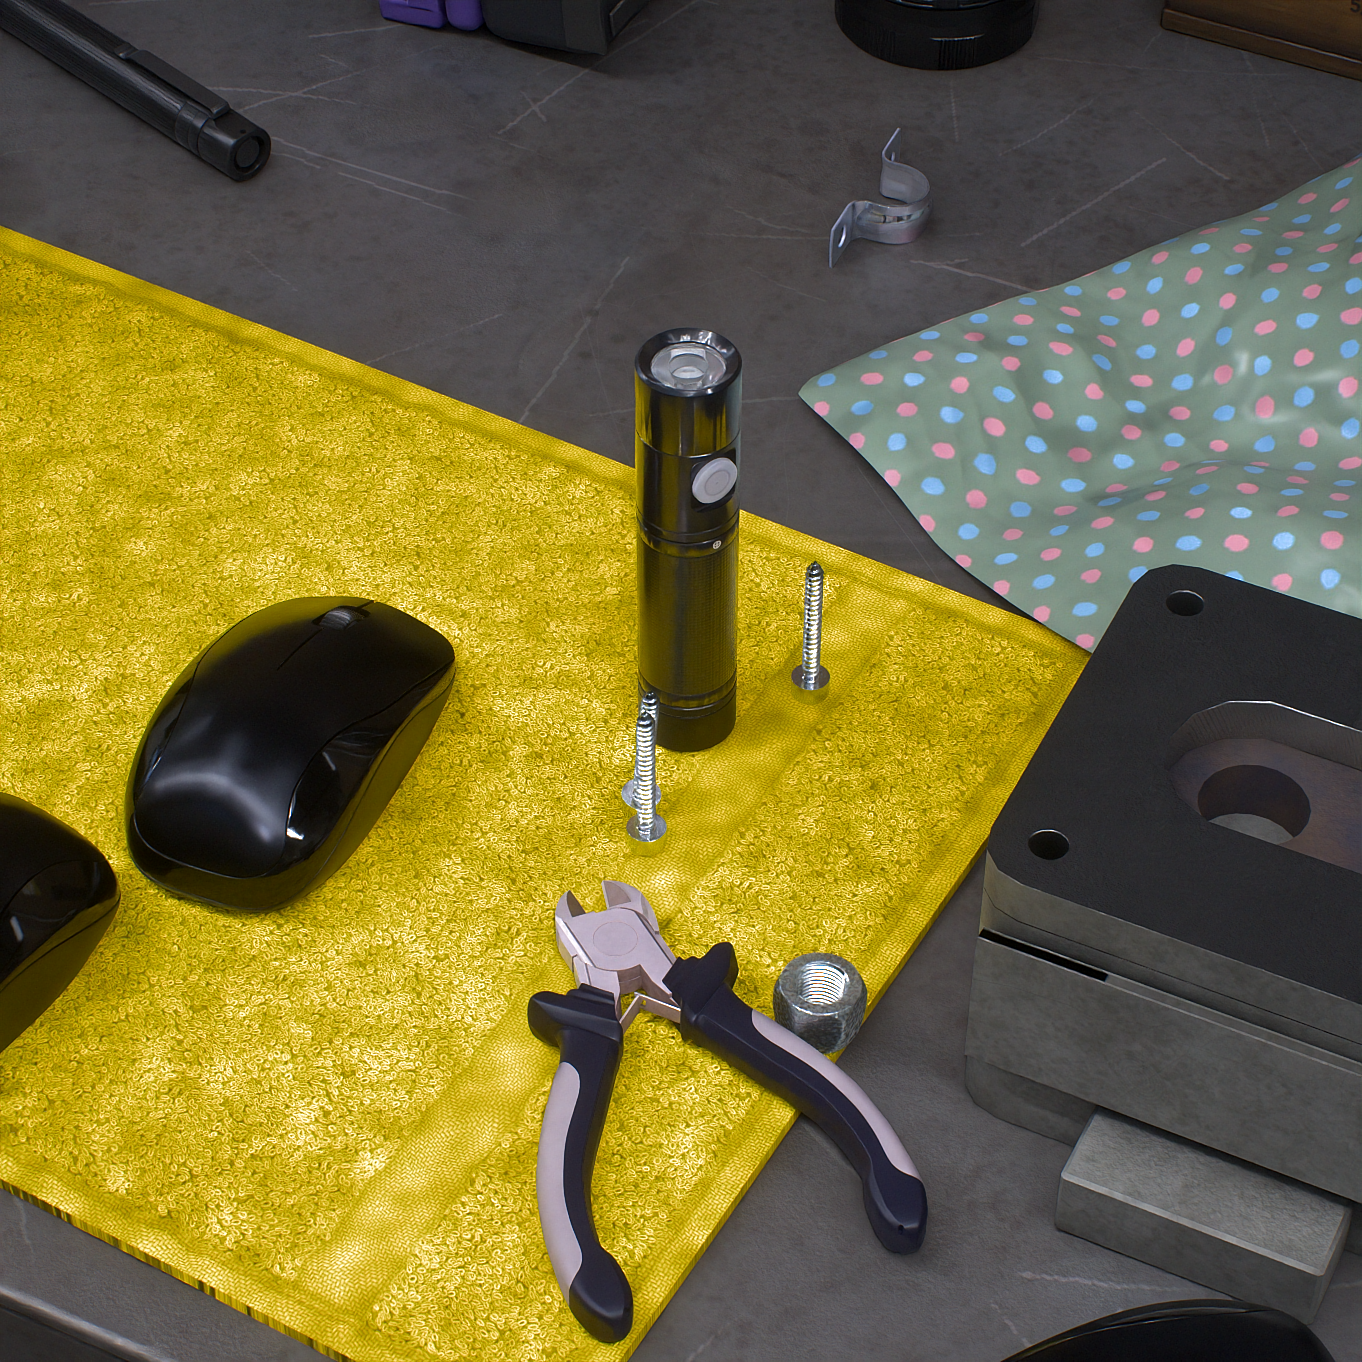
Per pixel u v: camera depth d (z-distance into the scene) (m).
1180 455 0.926
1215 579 0.776
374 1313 0.722
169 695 0.815
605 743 0.844
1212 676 0.754
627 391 0.950
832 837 0.822
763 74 1.061
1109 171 1.025
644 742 0.792
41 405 0.937
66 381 0.945
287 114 1.045
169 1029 0.777
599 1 1.035
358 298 0.980
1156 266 0.977
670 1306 0.729
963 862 0.816
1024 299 0.971
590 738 0.846
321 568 0.890
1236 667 0.756
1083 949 0.714
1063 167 1.026
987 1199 0.749
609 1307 0.709
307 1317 0.721
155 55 1.068
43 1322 0.730
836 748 0.843
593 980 0.773
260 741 0.793
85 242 0.999
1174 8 1.072
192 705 0.804
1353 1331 0.724
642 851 0.814
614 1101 0.763
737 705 0.854
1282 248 0.968
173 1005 0.783
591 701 0.855
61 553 0.894
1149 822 0.722
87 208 1.011
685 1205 0.743
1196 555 0.873
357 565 0.891
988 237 1.001
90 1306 0.728
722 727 0.839
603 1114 0.749
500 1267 0.731
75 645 0.869
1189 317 0.958
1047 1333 0.724
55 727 0.847
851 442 0.925
